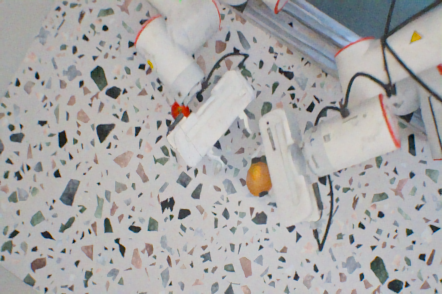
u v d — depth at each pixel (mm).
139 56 869
